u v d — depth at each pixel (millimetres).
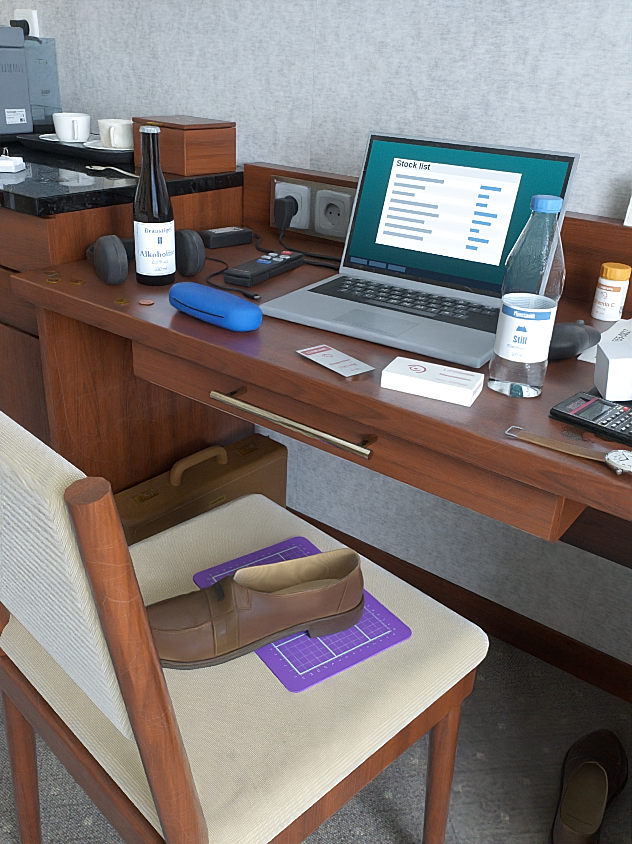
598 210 1210
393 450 874
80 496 453
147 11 1639
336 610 893
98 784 770
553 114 1205
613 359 824
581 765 1237
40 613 630
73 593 523
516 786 1281
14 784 1025
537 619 1534
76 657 603
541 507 781
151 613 862
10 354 1434
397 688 836
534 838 1197
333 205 1437
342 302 1099
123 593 489
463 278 1139
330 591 878
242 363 946
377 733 795
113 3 1691
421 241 1169
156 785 597
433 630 922
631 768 1324
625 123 1146
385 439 876
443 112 1312
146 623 517
